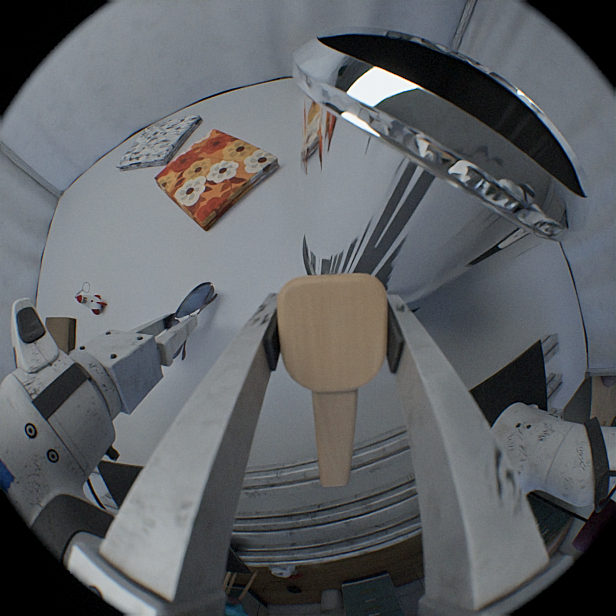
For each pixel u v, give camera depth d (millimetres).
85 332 316
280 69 464
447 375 51
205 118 444
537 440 157
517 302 345
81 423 62
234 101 462
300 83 72
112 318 326
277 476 247
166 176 359
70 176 399
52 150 233
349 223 131
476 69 89
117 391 113
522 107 84
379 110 53
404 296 191
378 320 76
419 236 100
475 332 332
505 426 230
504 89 85
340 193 113
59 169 326
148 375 156
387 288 184
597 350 276
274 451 291
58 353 70
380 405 308
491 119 126
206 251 354
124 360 124
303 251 349
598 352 270
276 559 202
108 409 99
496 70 262
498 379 270
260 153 366
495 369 318
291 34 324
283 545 237
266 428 299
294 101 454
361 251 150
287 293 74
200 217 335
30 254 296
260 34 296
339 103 63
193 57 300
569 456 89
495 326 334
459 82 114
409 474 281
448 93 135
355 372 78
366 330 76
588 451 65
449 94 135
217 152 369
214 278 344
